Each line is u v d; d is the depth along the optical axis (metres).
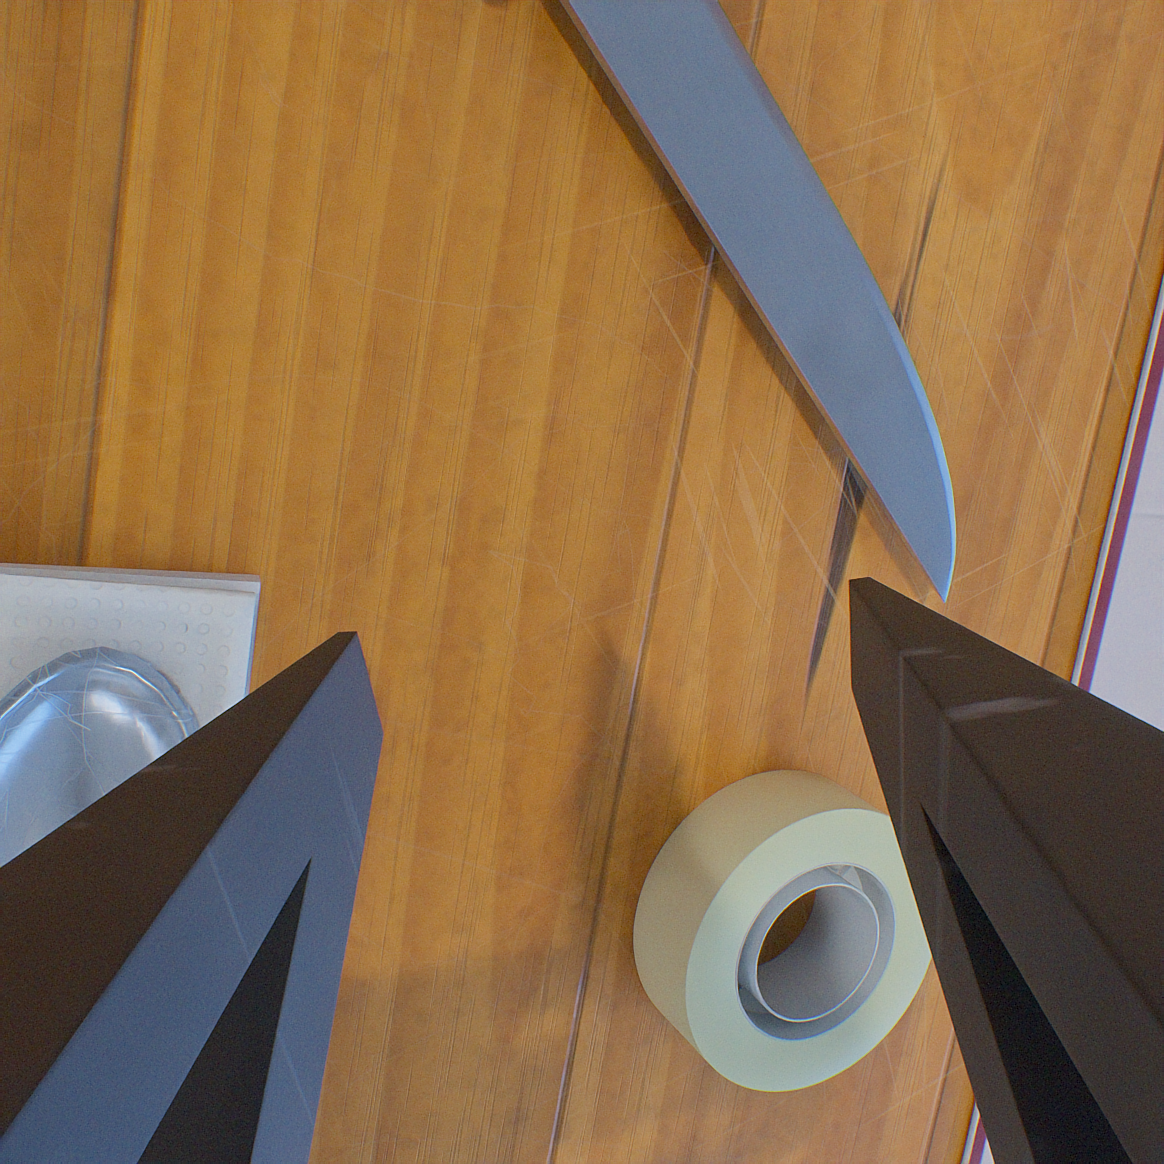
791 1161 0.283
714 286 0.227
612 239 0.217
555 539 0.226
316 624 0.211
